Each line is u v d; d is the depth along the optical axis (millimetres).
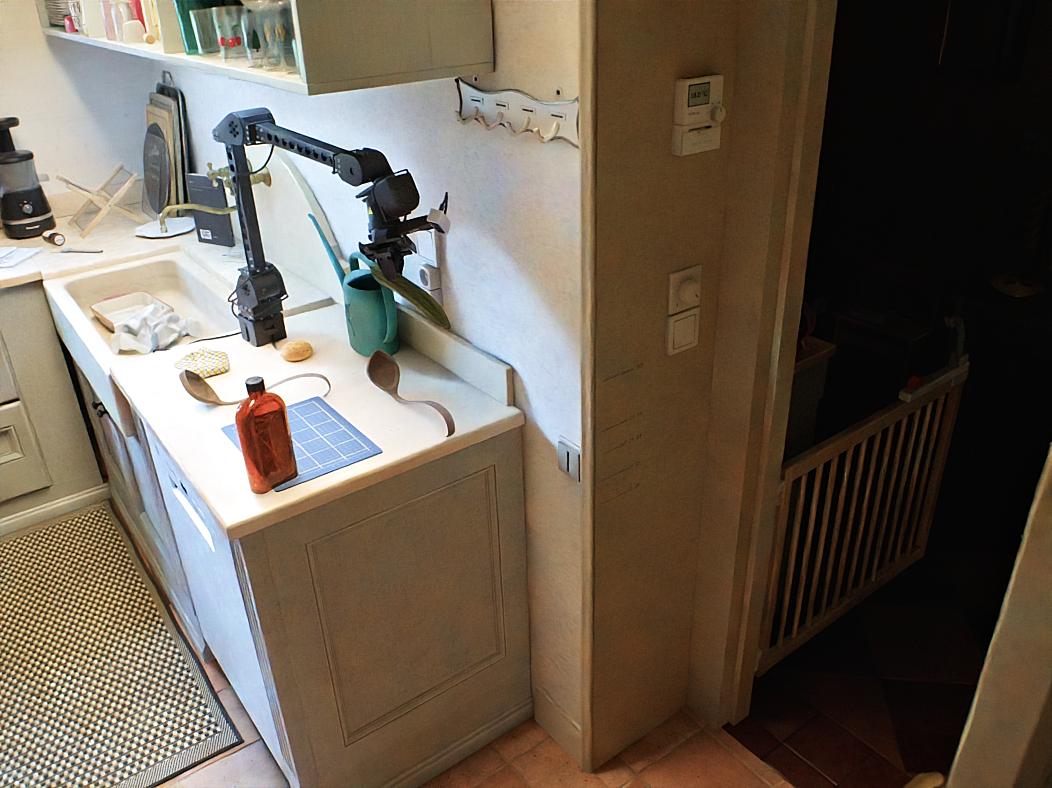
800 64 1425
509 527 1895
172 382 1950
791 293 1614
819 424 3453
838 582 2327
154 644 2451
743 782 1996
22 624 2537
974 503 2950
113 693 2288
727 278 1647
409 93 1771
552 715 2089
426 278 1926
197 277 2661
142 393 1905
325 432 1719
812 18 1384
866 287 3892
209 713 2220
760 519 1847
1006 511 2905
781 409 1739
